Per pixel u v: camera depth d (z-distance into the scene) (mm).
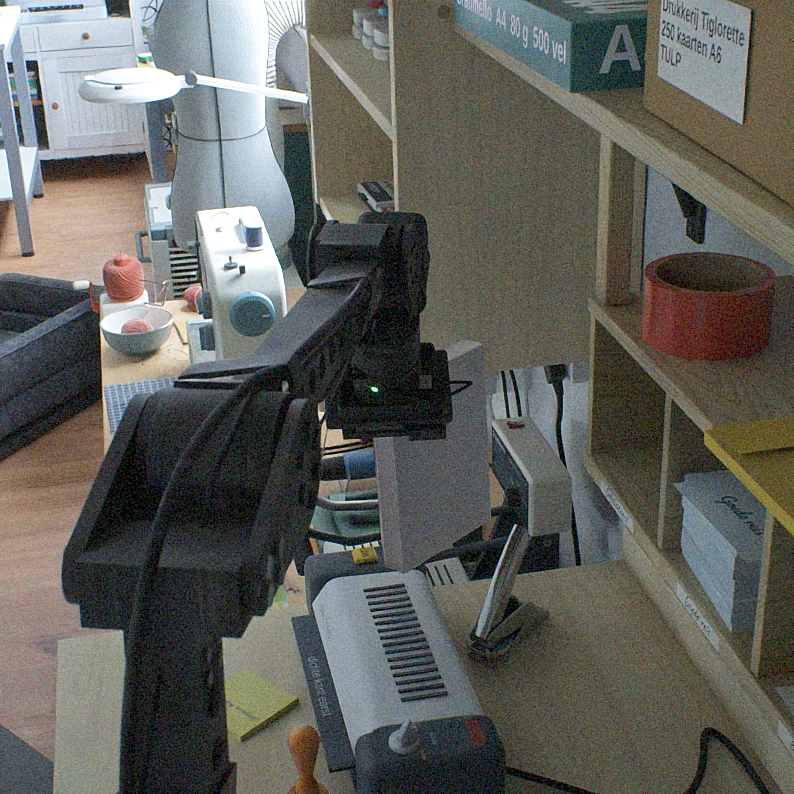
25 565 3252
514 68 1065
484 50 1146
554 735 1258
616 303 1041
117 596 549
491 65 1300
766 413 865
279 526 579
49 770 2000
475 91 1307
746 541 858
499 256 1384
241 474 599
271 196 2830
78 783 1219
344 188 1928
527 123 1332
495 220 1367
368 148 1911
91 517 570
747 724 1234
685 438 939
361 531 1819
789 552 802
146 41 6480
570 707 1294
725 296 922
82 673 1368
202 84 2696
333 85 1864
